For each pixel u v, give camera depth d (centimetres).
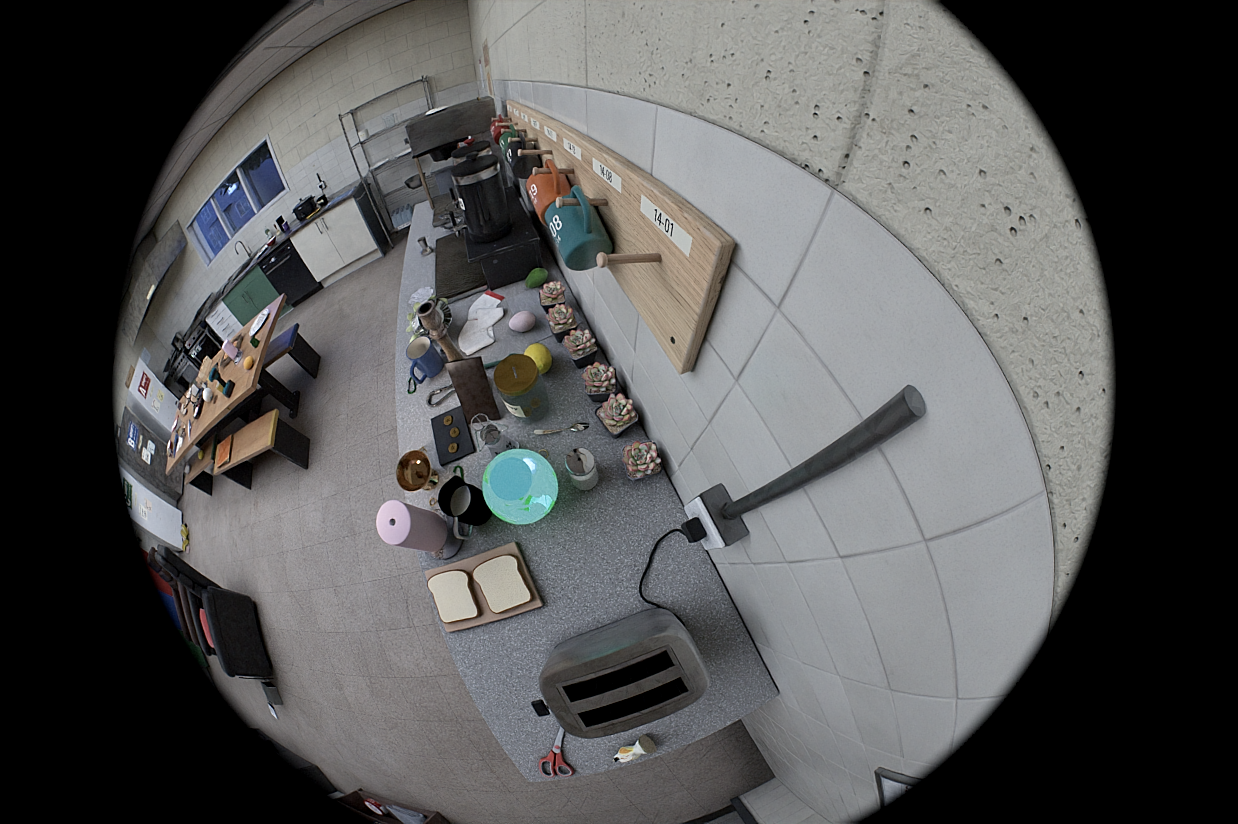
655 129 26.2
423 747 60.6
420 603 116.2
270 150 108.9
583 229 40.1
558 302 86.2
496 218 84.2
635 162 32.8
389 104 172.1
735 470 38.5
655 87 22.1
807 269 18.1
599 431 73.3
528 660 45.5
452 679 94.8
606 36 22.3
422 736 66.2
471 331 88.8
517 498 50.1
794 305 20.7
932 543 11.6
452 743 68.4
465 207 78.1
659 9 13.8
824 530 23.7
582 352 75.0
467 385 67.7
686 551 58.9
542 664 45.3
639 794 55.7
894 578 14.9
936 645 8.3
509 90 80.2
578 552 58.8
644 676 32.5
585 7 20.9
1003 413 6.5
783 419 26.3
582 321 90.7
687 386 44.1
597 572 56.7
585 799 52.6
